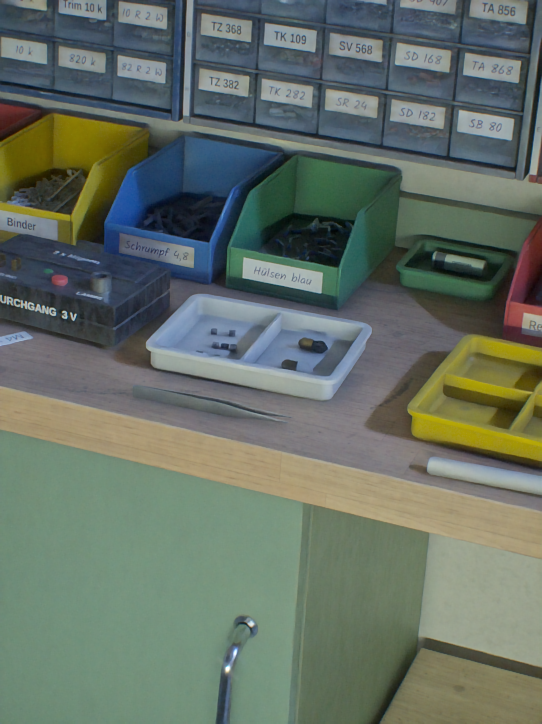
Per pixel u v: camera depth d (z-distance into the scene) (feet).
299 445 4.075
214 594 4.380
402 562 5.366
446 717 5.400
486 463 4.043
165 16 4.800
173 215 5.231
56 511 4.466
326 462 4.010
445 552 5.721
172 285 4.917
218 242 4.927
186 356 4.339
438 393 4.290
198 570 4.369
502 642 5.777
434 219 5.205
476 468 3.937
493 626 5.765
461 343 4.459
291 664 4.379
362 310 4.826
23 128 5.454
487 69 4.517
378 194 4.982
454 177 5.192
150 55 4.869
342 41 4.636
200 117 4.890
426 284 4.955
